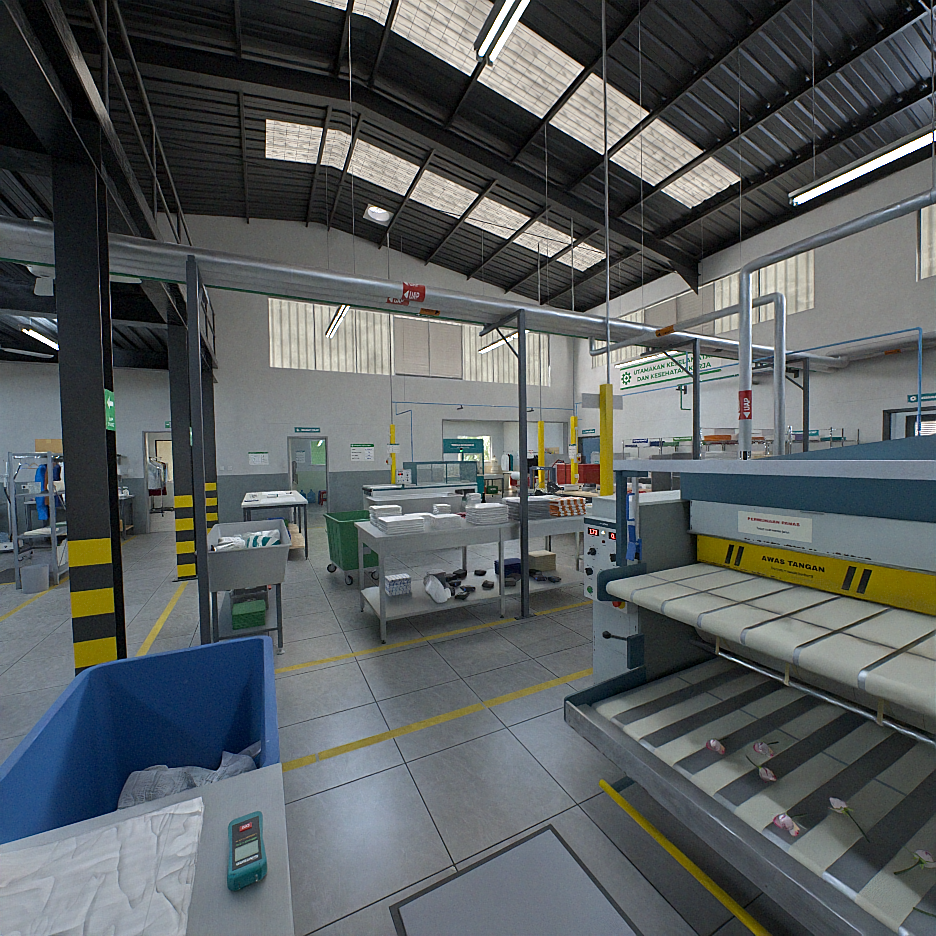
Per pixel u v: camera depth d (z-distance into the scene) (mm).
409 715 2507
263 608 3381
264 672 1475
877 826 1253
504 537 3980
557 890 1464
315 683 2880
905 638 1296
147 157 3724
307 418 10282
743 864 1182
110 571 2484
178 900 640
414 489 8868
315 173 8410
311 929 1359
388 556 6535
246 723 1730
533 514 4176
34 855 712
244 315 9623
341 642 3518
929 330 6457
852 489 1585
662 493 2561
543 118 6646
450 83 6251
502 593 3973
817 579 1742
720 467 1566
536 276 11689
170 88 6008
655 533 2174
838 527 1626
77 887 659
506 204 8838
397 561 6214
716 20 5030
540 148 7272
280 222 9905
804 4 4726
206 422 8212
